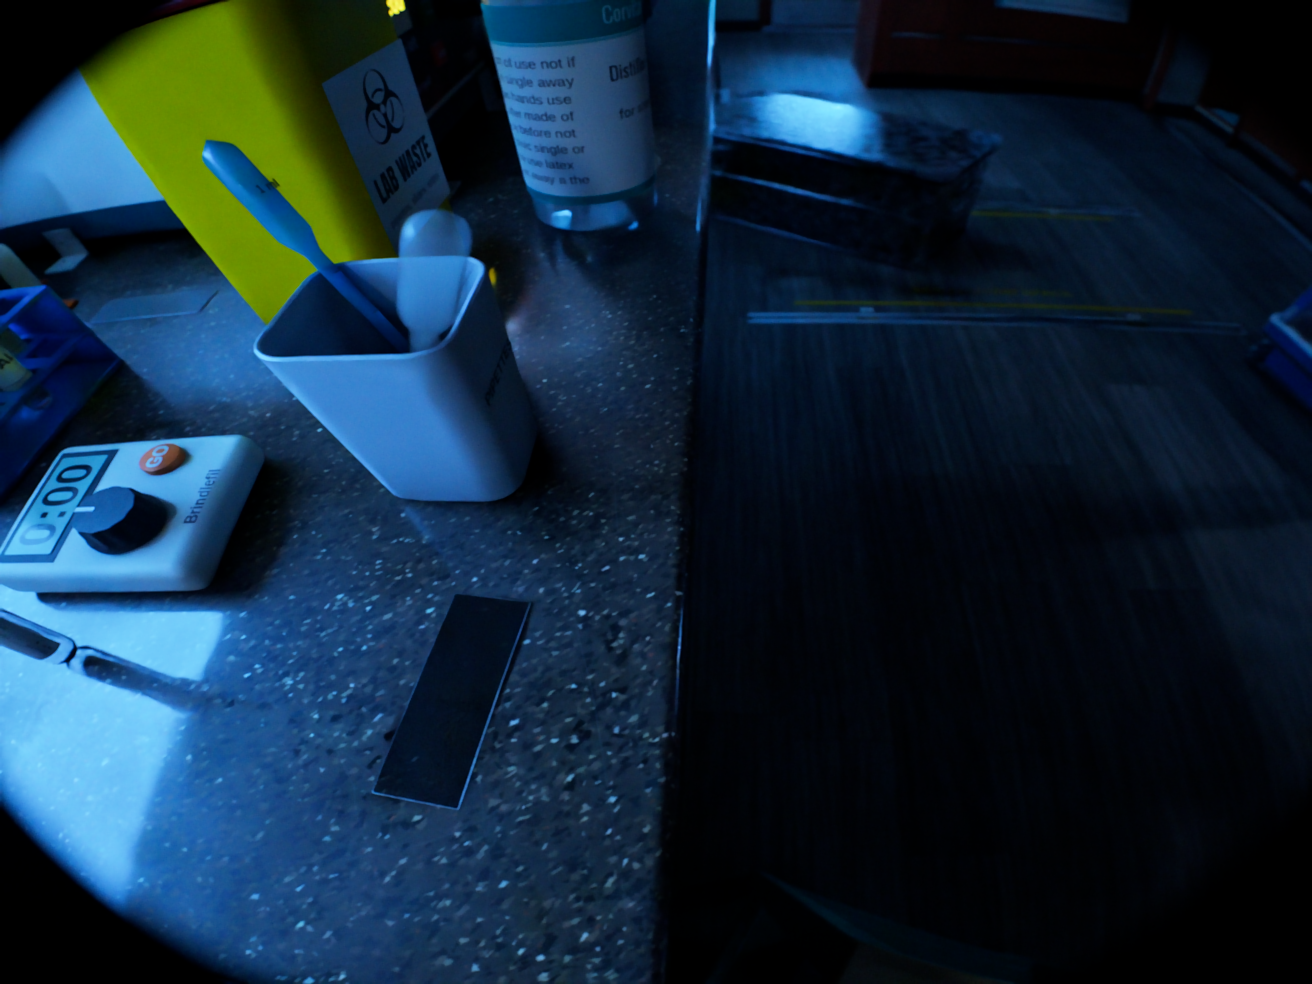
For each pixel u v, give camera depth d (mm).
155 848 159
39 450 269
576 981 137
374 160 237
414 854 159
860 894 821
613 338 299
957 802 895
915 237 1711
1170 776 886
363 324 214
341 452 259
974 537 1203
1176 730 932
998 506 1247
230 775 174
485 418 194
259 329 323
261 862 157
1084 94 2812
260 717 186
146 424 279
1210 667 996
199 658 200
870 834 875
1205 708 950
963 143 1649
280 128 203
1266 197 2119
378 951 142
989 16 2501
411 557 223
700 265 339
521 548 223
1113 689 989
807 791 923
